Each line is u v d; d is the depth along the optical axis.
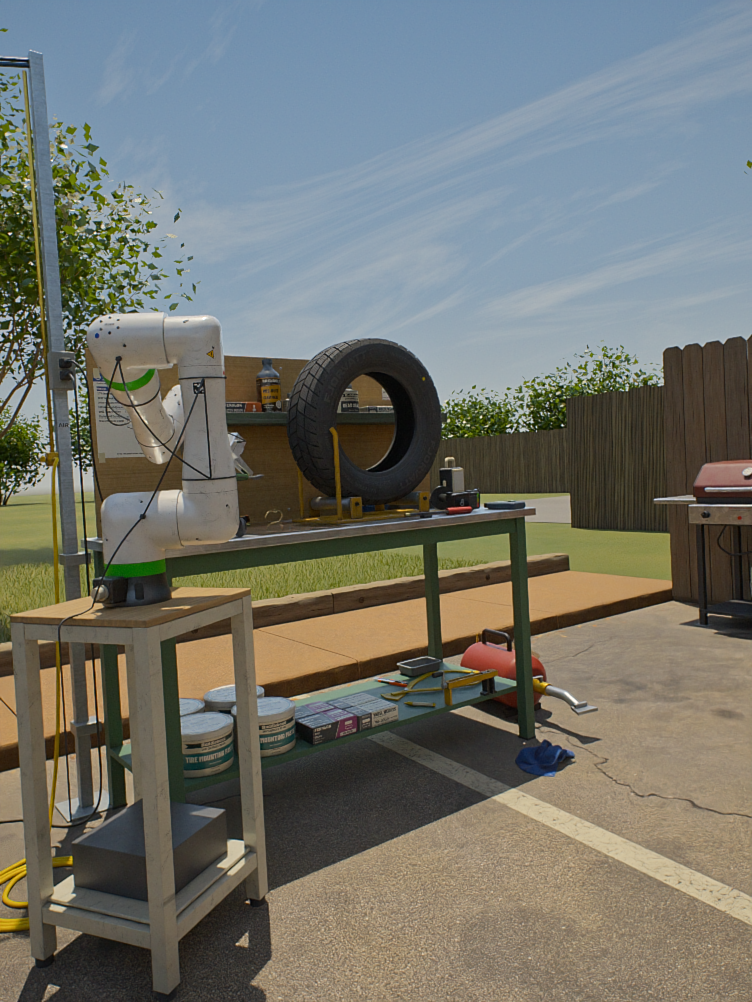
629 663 3.856
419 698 2.801
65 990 1.603
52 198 2.422
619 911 1.771
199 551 2.060
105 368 1.704
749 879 1.877
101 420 2.492
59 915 1.651
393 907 1.831
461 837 2.153
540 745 2.812
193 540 1.729
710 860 1.971
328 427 2.522
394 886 1.922
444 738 2.934
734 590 5.054
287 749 2.336
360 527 2.378
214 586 6.561
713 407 5.089
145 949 1.724
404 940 1.703
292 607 4.897
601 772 2.546
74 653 2.454
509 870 1.968
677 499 4.730
